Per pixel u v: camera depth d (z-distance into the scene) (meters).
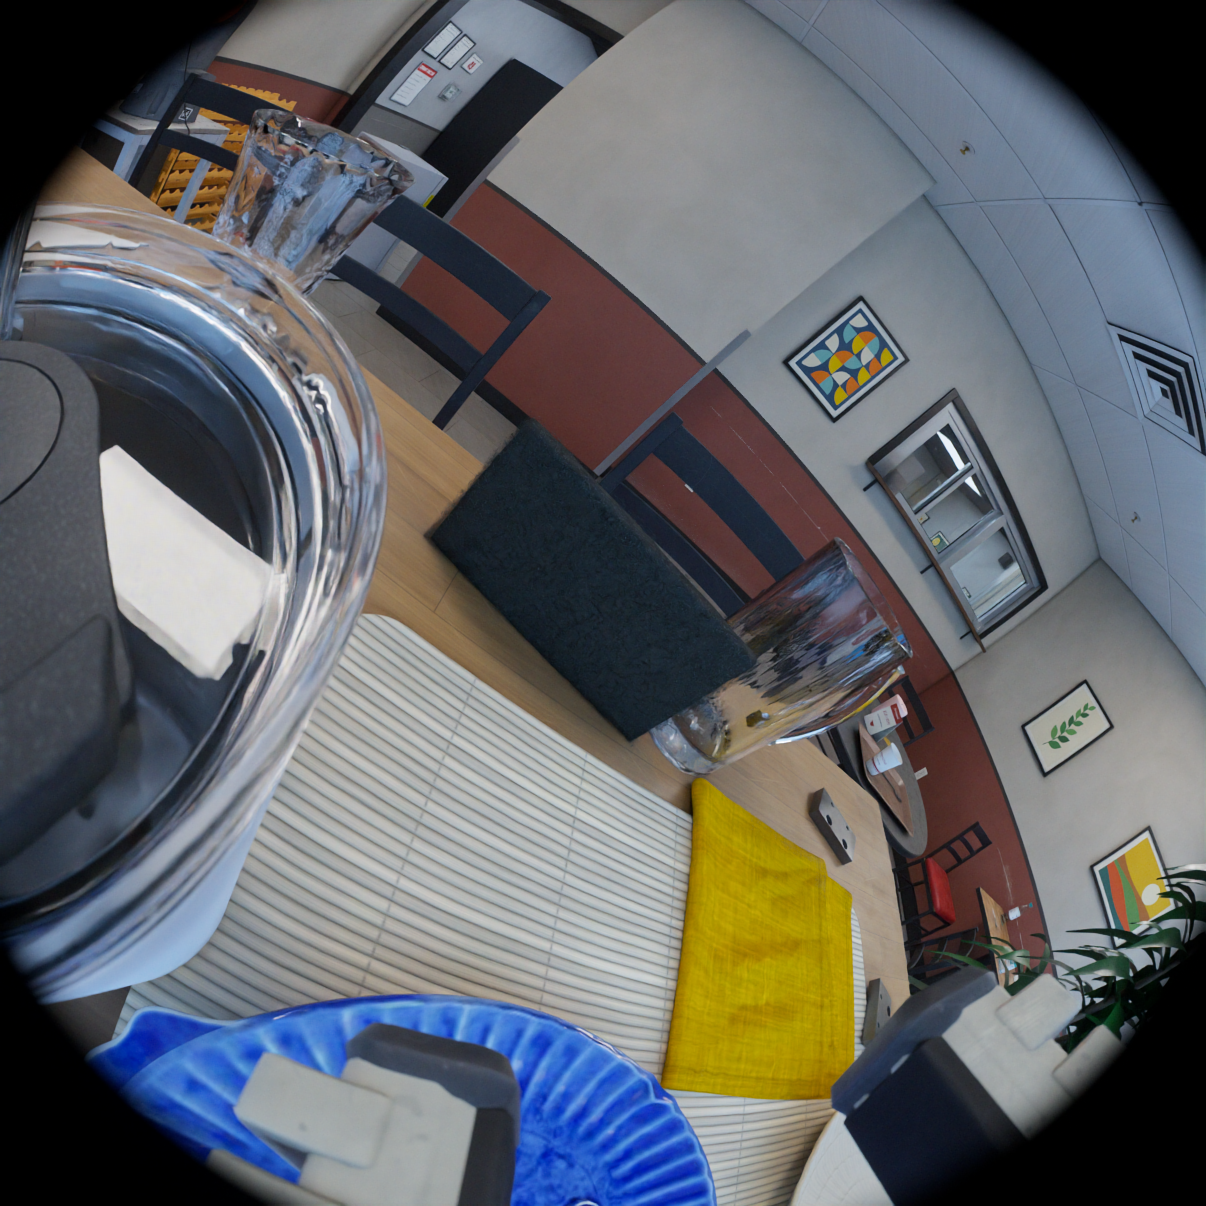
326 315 2.211
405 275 2.436
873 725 1.763
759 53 1.483
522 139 1.946
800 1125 0.169
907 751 3.827
